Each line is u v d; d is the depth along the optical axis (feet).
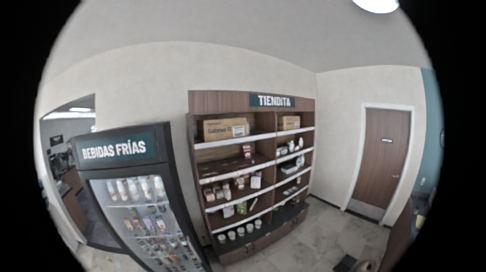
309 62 5.277
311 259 3.105
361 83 4.311
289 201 5.962
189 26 2.569
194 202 4.144
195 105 2.701
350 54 3.308
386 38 1.086
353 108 5.086
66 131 4.464
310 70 6.458
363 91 4.316
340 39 2.590
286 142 5.797
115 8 0.717
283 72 5.464
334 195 6.312
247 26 2.876
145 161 1.556
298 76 6.028
